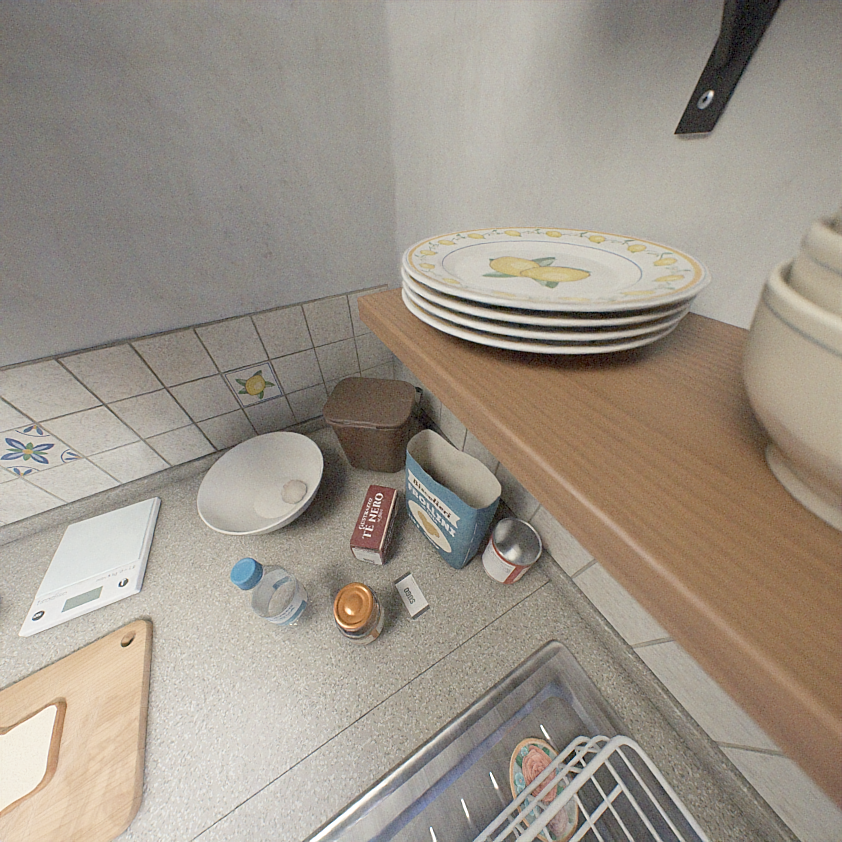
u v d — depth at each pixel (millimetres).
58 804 329
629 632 383
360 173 483
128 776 342
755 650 74
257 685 410
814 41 143
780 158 163
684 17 176
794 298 78
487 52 290
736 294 196
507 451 138
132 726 372
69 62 305
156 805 337
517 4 252
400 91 422
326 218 501
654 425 132
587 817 307
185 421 603
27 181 338
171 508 627
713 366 164
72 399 486
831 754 66
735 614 79
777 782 278
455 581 498
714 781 333
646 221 225
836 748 65
